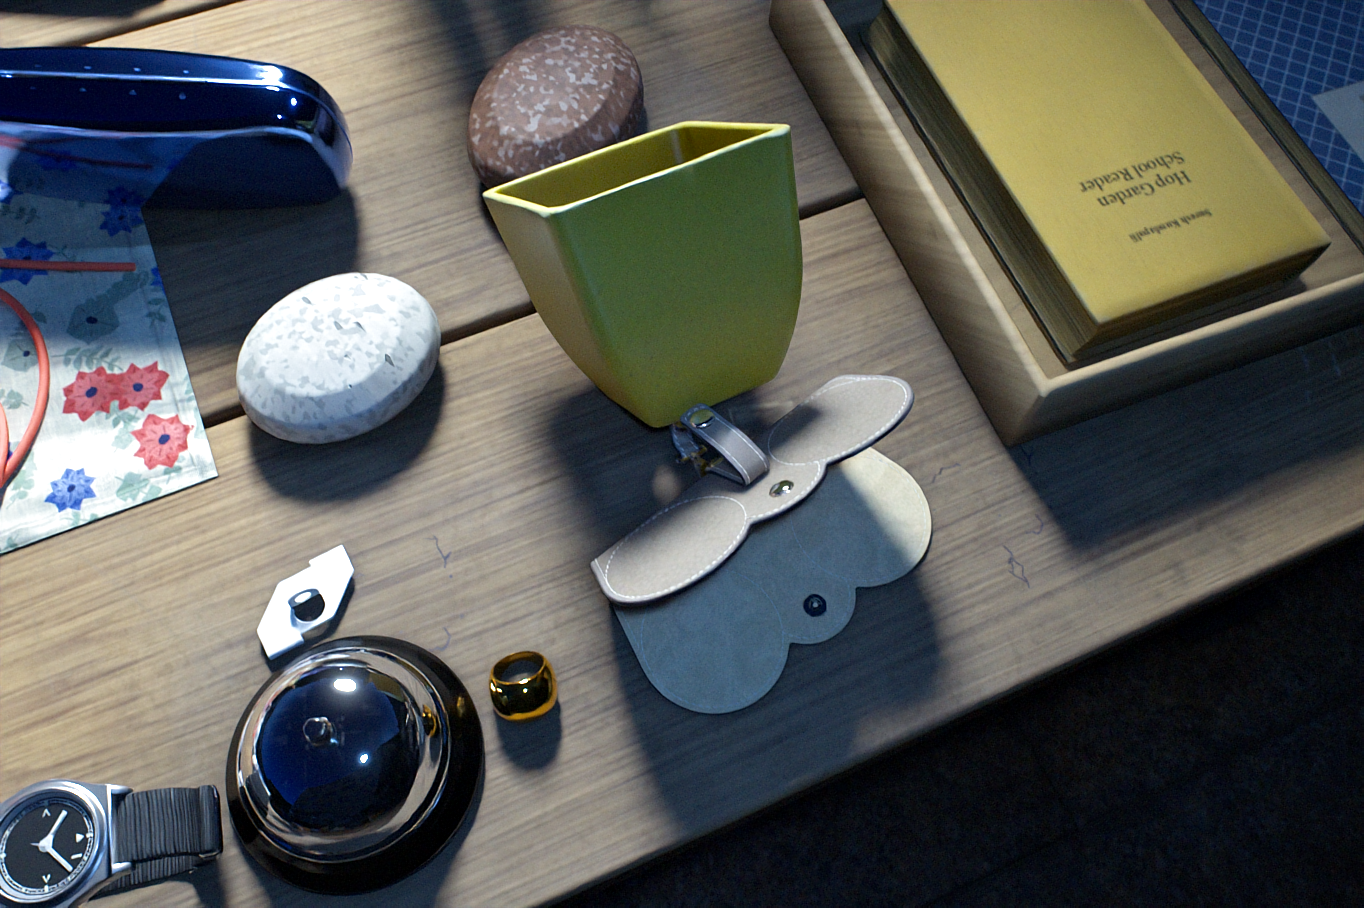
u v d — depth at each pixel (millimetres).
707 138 409
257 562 402
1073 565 409
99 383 431
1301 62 496
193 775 369
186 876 356
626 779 372
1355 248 467
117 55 411
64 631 389
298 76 415
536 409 431
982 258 460
